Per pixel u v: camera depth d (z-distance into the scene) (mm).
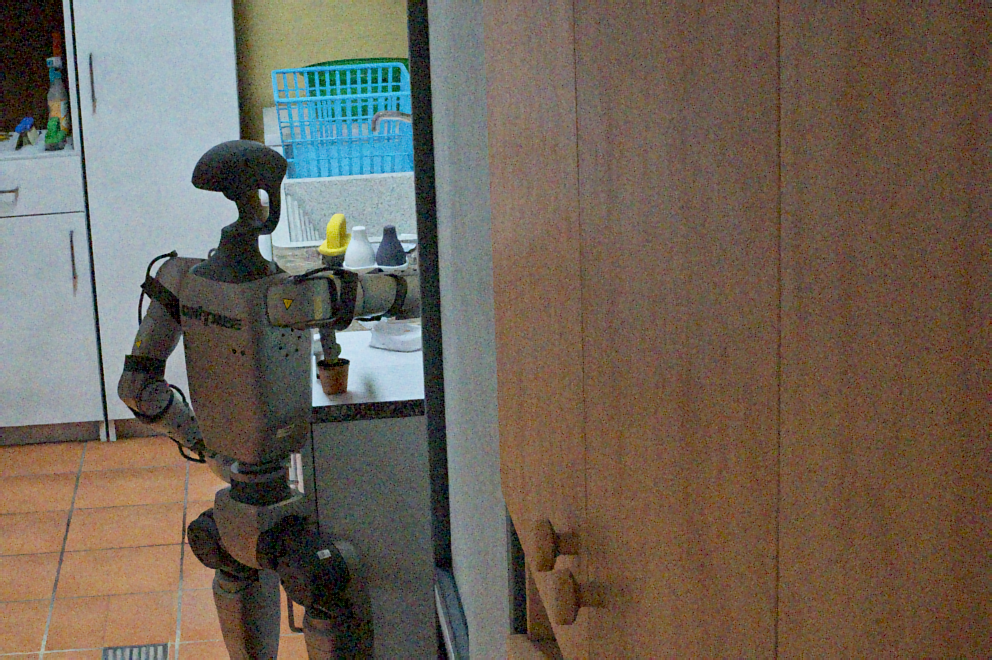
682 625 1011
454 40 2099
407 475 3249
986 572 559
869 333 659
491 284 1907
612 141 1119
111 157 5587
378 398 3218
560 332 1373
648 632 1110
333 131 5609
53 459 5690
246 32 6014
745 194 817
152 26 5502
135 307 5712
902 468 632
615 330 1152
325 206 4960
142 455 5700
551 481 1471
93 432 5848
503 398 1746
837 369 700
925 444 608
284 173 3011
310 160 5042
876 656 673
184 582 4790
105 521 5200
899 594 643
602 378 1210
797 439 761
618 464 1173
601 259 1184
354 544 3269
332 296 2970
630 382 1115
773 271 781
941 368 588
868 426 667
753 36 784
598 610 1287
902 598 640
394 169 5079
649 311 1045
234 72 5567
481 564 2197
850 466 692
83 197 5612
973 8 537
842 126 672
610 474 1204
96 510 5281
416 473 3250
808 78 710
